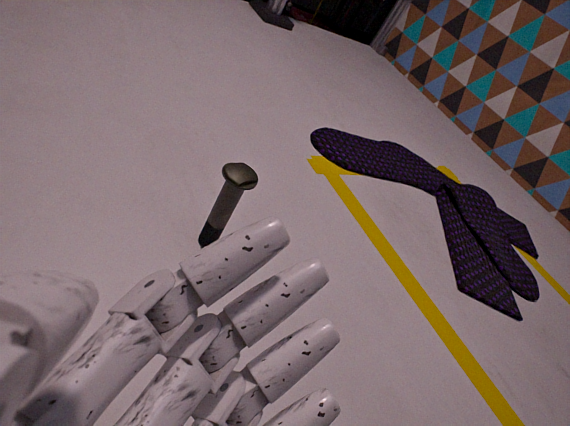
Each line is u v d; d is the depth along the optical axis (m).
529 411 0.274
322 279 0.115
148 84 0.331
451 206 0.441
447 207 0.436
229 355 0.106
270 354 0.115
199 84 0.373
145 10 0.430
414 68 0.794
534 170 0.639
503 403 0.266
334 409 0.120
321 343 0.117
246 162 0.320
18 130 0.231
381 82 0.692
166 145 0.286
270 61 0.504
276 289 0.110
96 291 0.064
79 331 0.052
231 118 0.357
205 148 0.306
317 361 0.118
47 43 0.303
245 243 0.100
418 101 0.723
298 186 0.332
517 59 0.647
